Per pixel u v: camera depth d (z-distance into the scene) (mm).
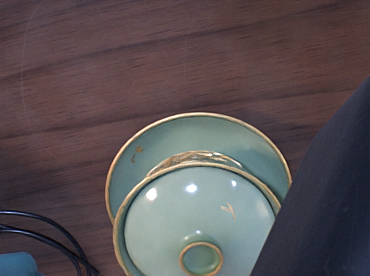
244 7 564
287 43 574
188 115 571
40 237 629
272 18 567
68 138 605
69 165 614
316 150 83
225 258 548
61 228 633
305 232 68
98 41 574
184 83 587
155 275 564
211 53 577
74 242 638
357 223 65
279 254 74
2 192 623
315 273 64
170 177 539
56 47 575
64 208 629
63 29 570
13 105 594
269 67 582
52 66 581
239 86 588
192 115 571
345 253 65
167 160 566
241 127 581
